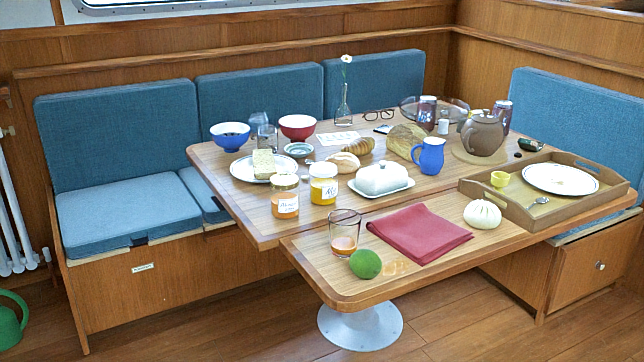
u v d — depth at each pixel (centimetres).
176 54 206.6
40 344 188.9
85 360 182.3
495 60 252.7
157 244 182.6
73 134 193.9
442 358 184.7
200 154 163.1
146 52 206.2
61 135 192.2
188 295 198.4
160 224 178.8
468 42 265.8
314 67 234.2
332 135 178.4
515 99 237.0
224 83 215.8
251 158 156.9
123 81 203.2
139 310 190.2
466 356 185.6
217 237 188.6
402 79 261.1
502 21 249.2
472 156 161.3
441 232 121.9
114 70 199.9
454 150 165.4
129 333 194.3
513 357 185.4
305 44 229.8
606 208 135.1
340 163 148.7
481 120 156.7
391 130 165.9
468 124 158.8
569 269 188.7
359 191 140.1
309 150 163.6
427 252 114.0
